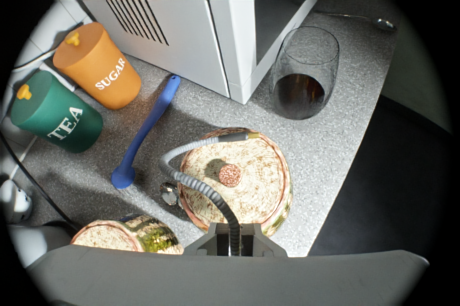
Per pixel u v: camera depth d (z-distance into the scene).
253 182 0.197
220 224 0.141
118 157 0.369
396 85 1.067
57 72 0.407
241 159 0.207
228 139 0.203
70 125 0.329
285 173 0.194
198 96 0.387
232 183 0.190
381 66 0.347
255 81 0.335
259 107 0.357
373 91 0.333
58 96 0.296
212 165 0.210
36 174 0.392
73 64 0.286
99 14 0.343
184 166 0.212
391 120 1.216
